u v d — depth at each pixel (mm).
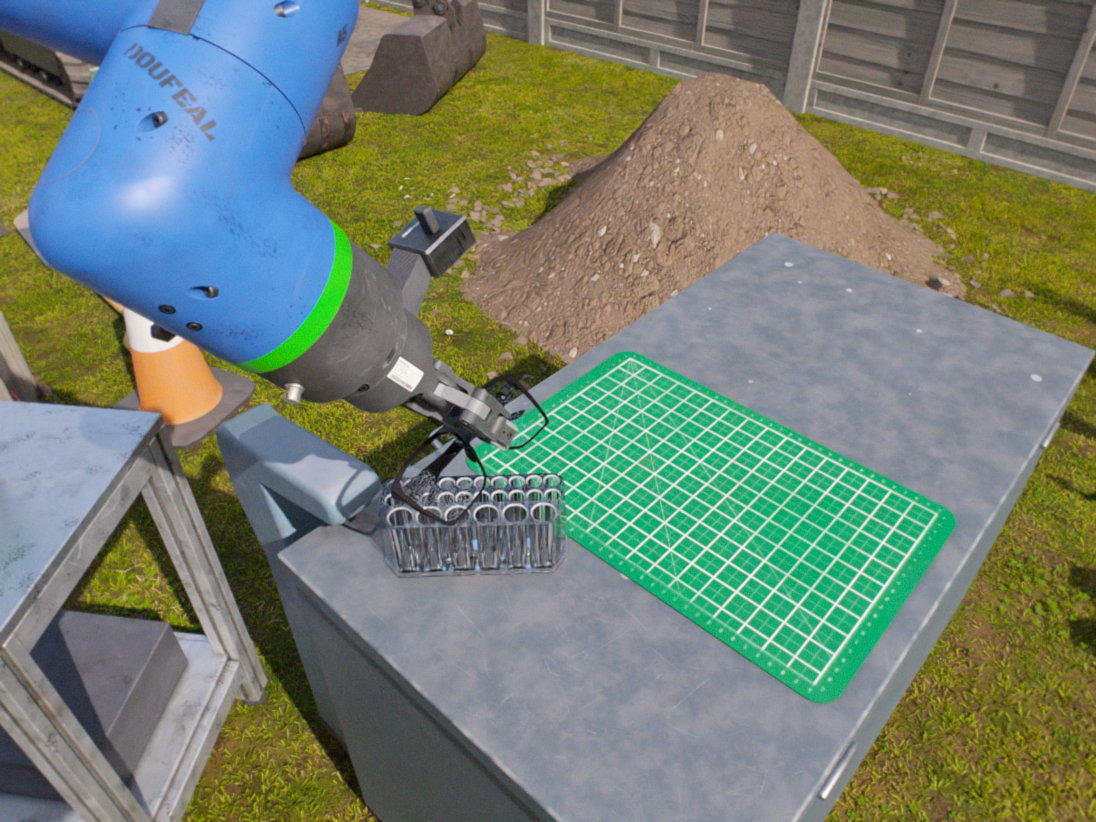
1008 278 2398
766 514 814
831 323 1100
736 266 1224
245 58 378
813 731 631
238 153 377
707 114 2143
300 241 414
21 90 3839
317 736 1252
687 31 3799
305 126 422
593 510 818
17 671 730
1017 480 872
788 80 3524
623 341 1062
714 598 731
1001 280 2397
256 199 389
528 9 4345
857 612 719
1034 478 1718
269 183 398
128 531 1572
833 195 2201
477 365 2036
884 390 982
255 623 1418
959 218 2723
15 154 3175
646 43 3964
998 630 1410
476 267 2425
